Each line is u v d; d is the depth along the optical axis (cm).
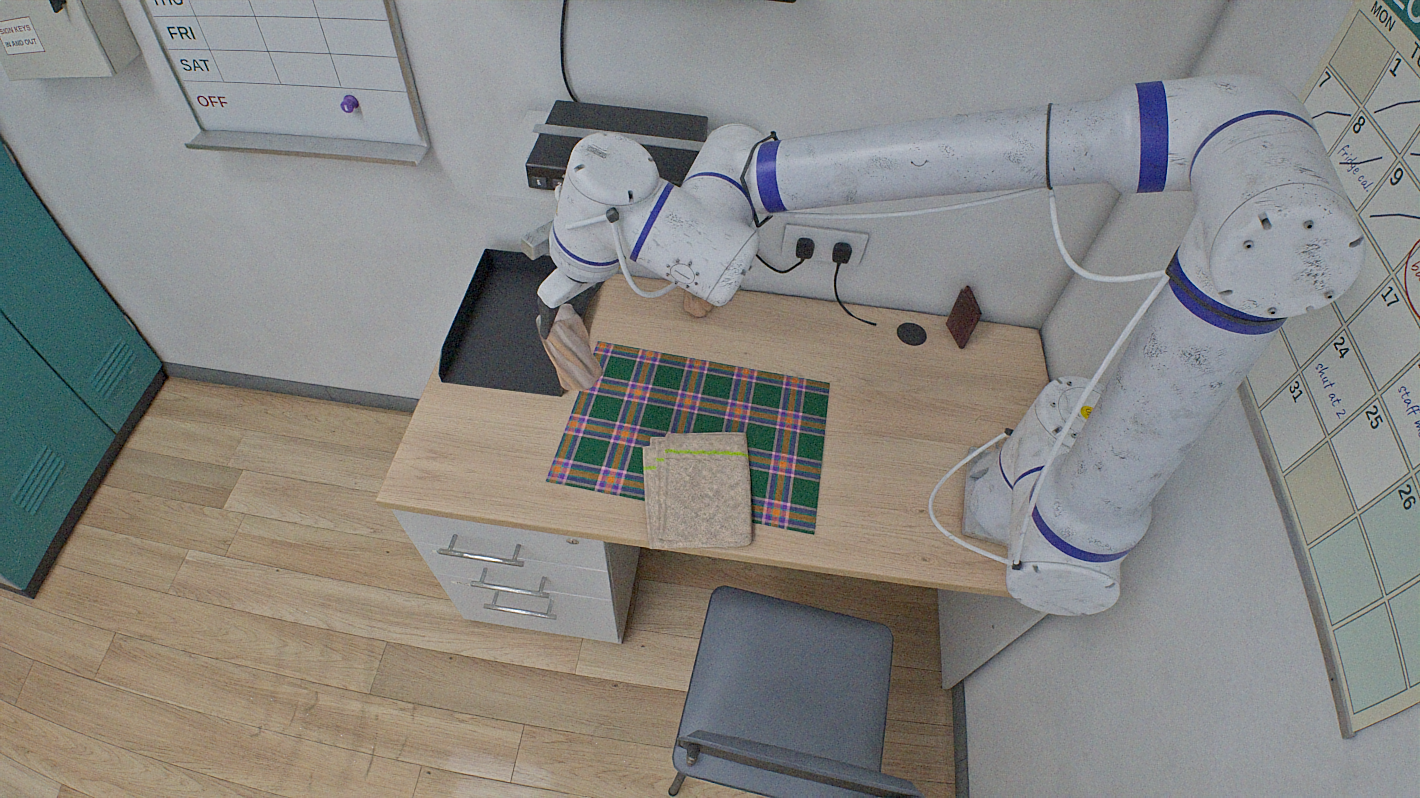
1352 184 72.5
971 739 165.3
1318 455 74.7
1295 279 52.9
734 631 143.1
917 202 138.7
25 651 171.5
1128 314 123.3
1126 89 66.4
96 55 120.3
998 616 155.1
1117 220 130.6
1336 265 50.6
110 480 205.4
